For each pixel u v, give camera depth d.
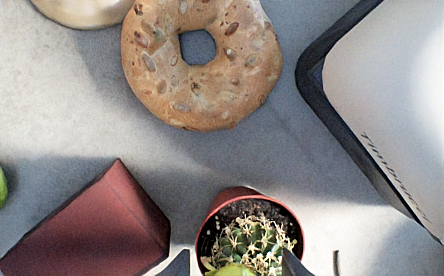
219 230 0.212
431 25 0.142
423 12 0.145
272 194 0.261
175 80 0.222
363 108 0.164
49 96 0.240
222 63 0.223
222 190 0.258
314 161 0.260
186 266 0.165
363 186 0.266
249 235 0.191
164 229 0.234
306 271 0.149
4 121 0.240
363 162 0.233
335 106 0.192
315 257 0.271
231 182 0.258
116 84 0.242
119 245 0.206
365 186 0.266
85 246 0.204
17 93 0.238
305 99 0.242
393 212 0.271
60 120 0.243
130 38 0.213
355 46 0.164
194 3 0.214
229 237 0.195
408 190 0.188
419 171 0.166
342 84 0.170
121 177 0.227
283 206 0.210
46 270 0.205
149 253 0.207
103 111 0.244
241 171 0.257
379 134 0.168
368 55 0.156
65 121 0.243
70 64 0.238
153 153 0.251
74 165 0.248
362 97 0.162
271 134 0.255
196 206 0.259
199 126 0.226
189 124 0.226
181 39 0.241
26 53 0.235
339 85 0.173
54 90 0.240
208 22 0.223
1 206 0.228
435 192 0.168
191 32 0.241
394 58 0.147
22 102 0.239
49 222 0.201
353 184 0.265
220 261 0.197
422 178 0.168
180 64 0.226
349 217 0.268
